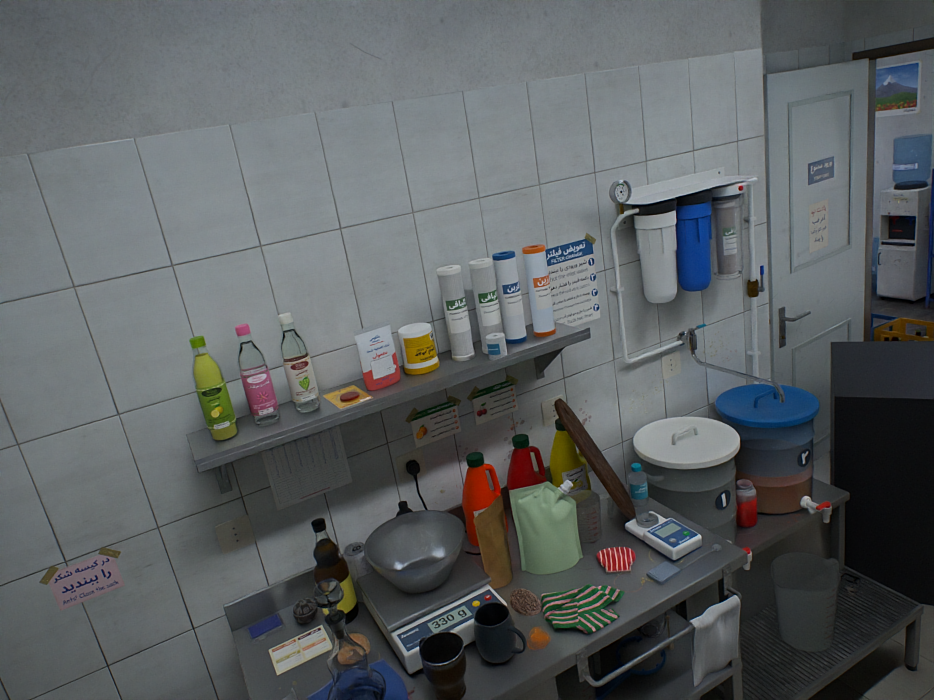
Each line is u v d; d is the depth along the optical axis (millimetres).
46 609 1537
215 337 1592
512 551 1879
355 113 1641
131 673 1657
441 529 1752
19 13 1307
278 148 1574
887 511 2485
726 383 2463
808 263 2902
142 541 1607
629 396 2251
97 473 1531
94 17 1364
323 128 1613
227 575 1722
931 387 2370
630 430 2284
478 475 1880
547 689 1500
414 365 1731
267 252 1609
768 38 2768
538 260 1803
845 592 2311
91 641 1598
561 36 1869
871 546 2555
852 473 2493
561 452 2005
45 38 1333
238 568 1732
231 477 1677
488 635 1453
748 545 2166
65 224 1406
